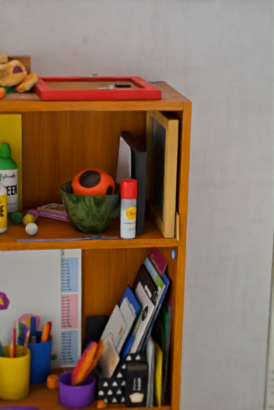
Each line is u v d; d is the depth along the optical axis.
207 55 2.530
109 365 2.466
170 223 2.318
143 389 2.404
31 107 2.197
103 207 2.298
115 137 2.523
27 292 2.565
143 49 2.499
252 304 2.712
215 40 2.524
